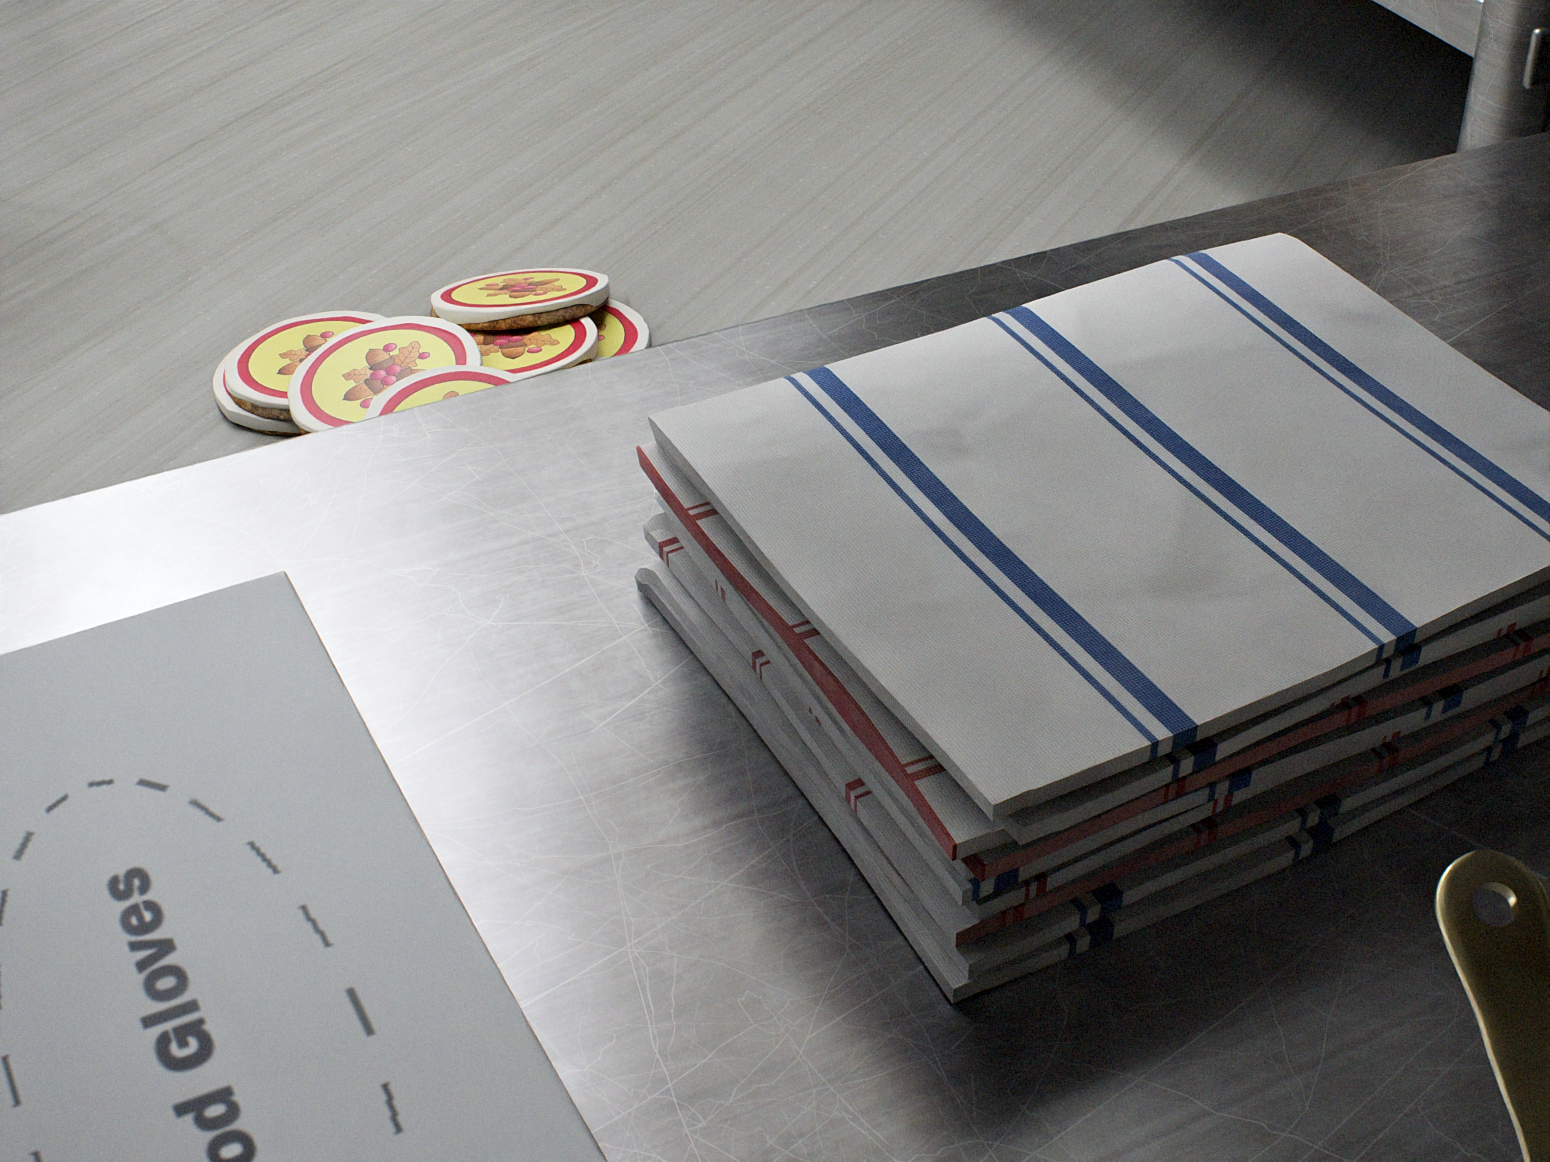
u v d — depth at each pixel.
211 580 0.538
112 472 0.918
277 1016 0.339
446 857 0.458
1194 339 0.533
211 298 1.046
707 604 0.509
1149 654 0.429
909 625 0.437
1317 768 0.460
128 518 0.560
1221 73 1.292
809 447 0.490
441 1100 0.326
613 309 1.022
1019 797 0.396
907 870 0.435
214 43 1.316
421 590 0.537
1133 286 0.555
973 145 1.199
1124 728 0.411
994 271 0.678
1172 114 1.240
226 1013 0.339
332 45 1.312
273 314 1.034
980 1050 0.416
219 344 1.010
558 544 0.554
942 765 0.408
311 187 1.148
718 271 1.074
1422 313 0.662
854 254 1.090
